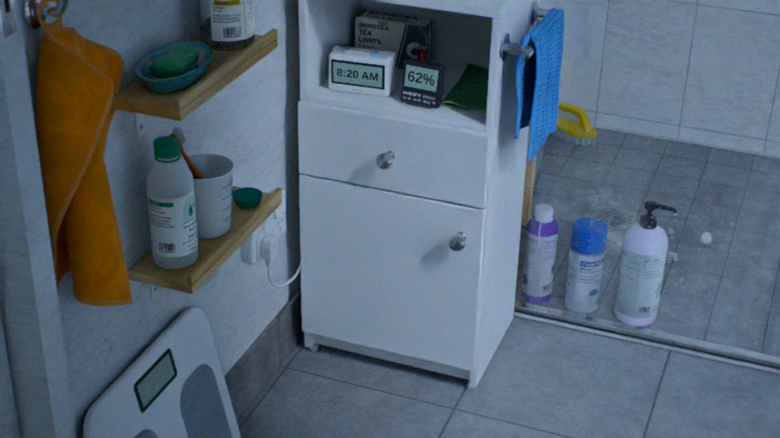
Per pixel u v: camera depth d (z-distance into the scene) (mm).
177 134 1502
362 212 1918
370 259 1953
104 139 1427
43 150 1274
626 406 1996
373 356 2080
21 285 1252
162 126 1555
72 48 1257
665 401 2010
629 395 2022
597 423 1956
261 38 1567
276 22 1819
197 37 1597
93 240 1320
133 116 1483
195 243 1541
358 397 2002
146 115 1512
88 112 1284
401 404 1988
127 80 1454
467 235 1867
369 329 2018
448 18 1974
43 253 1250
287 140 1942
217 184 1567
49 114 1262
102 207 1321
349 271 1979
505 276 2065
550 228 2191
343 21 1958
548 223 2193
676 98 2864
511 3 1730
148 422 1592
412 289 1950
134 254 1549
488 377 2058
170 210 1494
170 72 1428
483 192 1823
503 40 1726
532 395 2017
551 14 1834
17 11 1135
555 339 2161
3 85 1140
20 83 1160
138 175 1521
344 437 1912
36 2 1245
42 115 1266
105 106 1299
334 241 1963
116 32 1412
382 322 2002
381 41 1967
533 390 2029
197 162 1620
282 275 2030
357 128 1851
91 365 1501
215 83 1465
